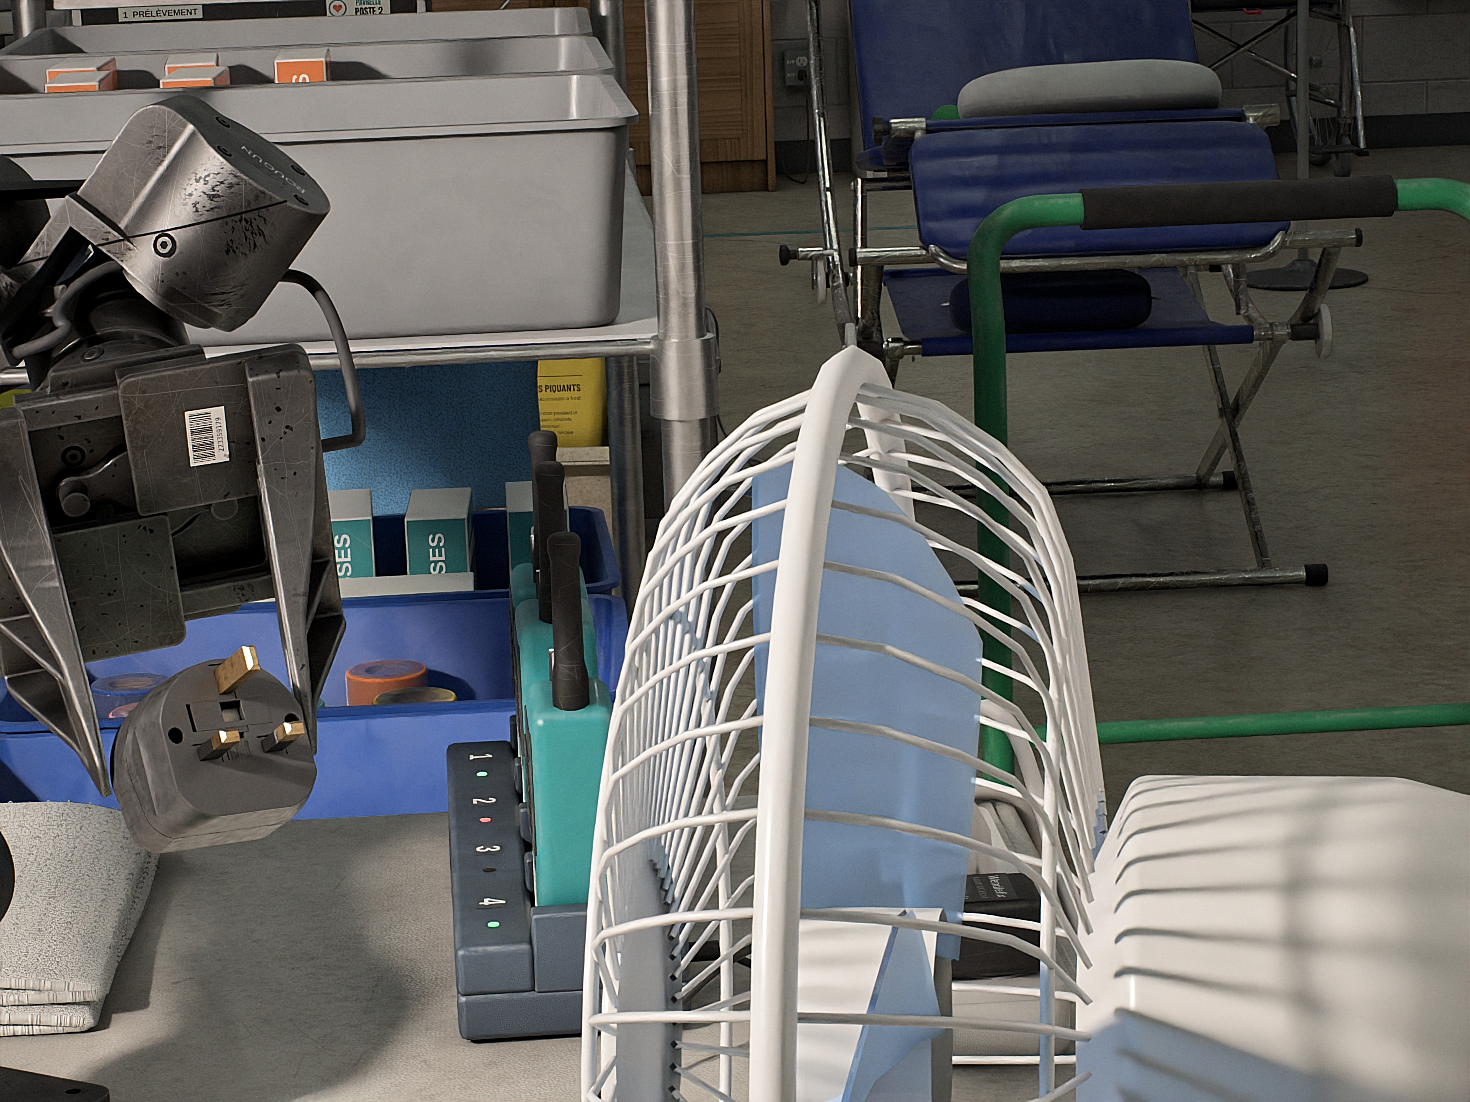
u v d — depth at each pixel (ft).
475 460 9.074
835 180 34.356
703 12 33.243
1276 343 17.111
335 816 7.003
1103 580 17.323
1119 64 16.994
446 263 5.967
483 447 9.072
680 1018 1.860
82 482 3.757
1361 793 2.157
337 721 6.977
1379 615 16.752
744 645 1.936
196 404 3.695
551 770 4.686
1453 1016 2.039
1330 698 15.346
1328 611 16.863
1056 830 2.000
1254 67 35.143
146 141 3.898
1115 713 15.230
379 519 8.833
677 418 5.896
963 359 24.117
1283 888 2.083
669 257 5.856
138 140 3.900
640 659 2.133
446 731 6.996
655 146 5.828
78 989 4.833
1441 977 2.046
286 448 3.681
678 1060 2.391
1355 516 18.878
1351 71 33.148
